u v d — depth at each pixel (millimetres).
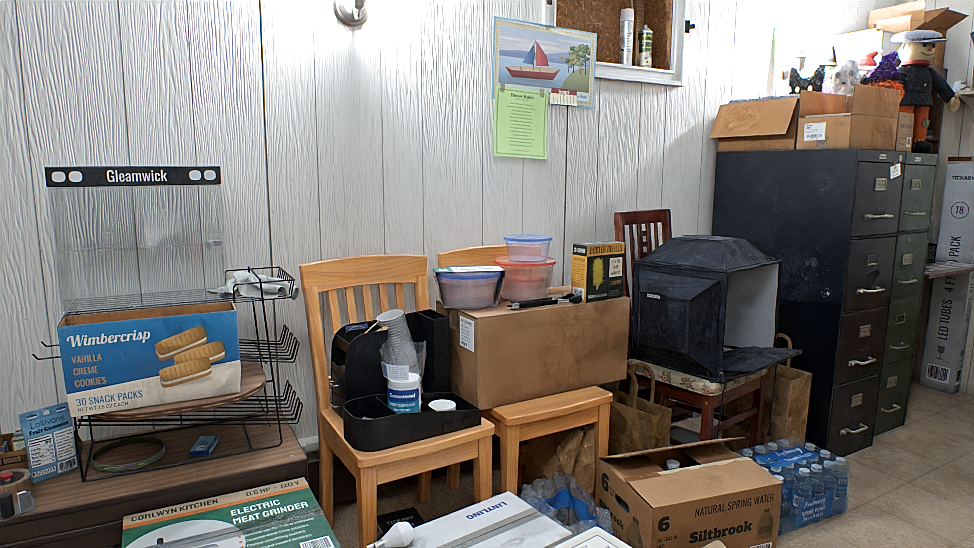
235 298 1736
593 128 2553
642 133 2686
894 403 2840
